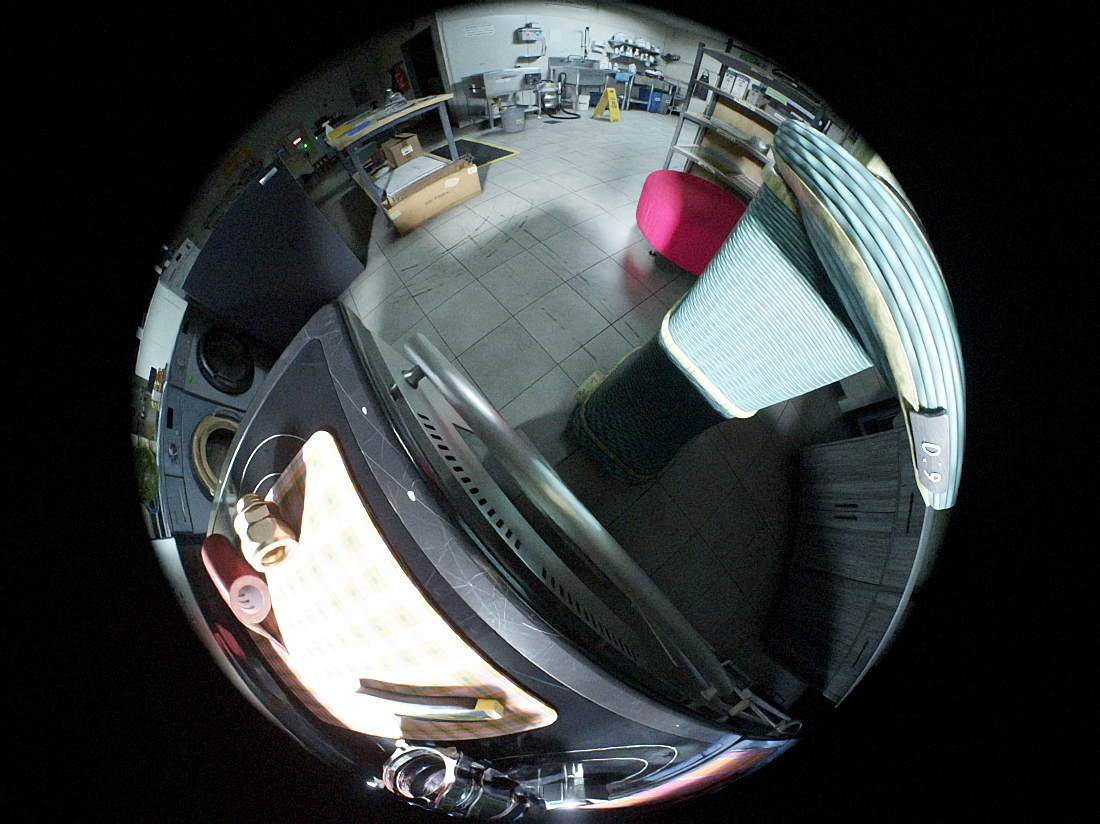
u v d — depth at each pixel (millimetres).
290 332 1055
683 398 533
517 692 96
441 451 207
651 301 1182
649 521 970
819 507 702
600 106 1719
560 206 1350
